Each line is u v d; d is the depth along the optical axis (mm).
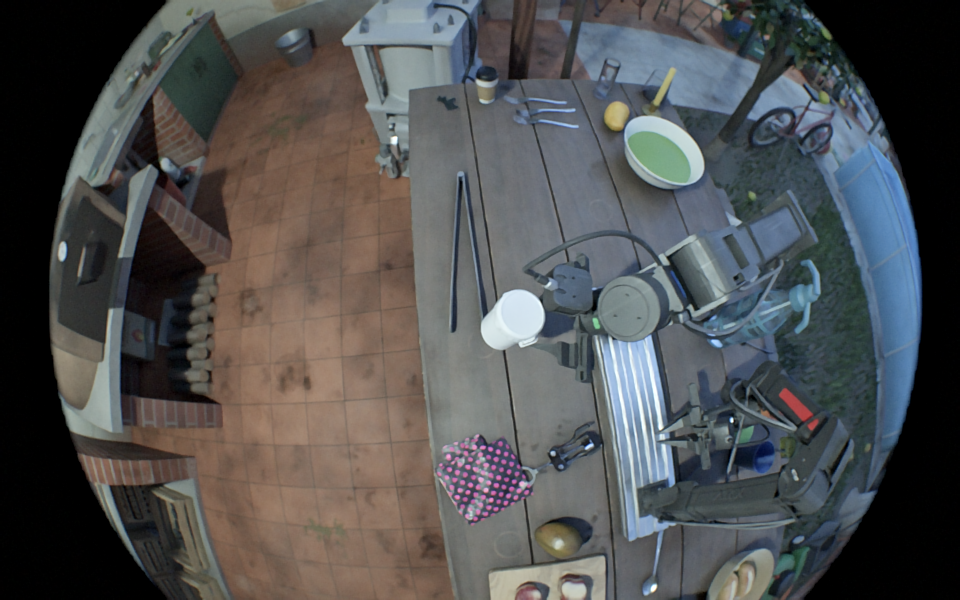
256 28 1726
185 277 1539
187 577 818
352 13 1932
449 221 782
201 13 1239
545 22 2223
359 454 1312
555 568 546
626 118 847
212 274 1473
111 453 702
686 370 684
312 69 2042
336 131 1821
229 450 1279
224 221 1643
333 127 1832
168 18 974
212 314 1437
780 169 1846
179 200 1556
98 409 570
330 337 1459
